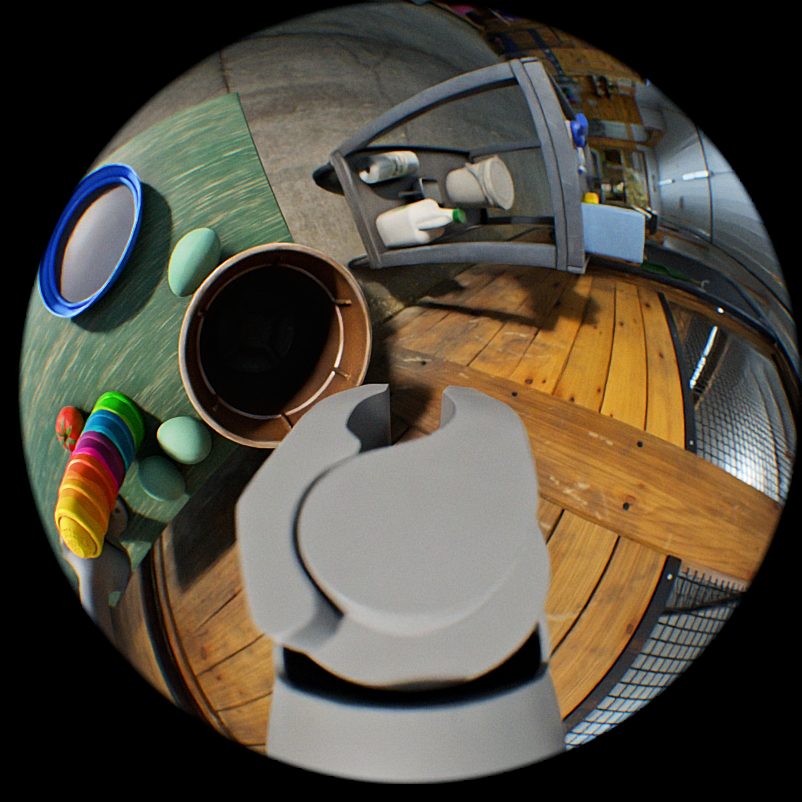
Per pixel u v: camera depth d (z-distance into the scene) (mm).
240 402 189
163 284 147
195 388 118
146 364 157
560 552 281
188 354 109
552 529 324
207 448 210
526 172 1596
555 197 265
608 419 398
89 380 87
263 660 192
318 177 562
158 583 282
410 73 451
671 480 240
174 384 193
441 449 58
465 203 836
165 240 126
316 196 633
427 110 256
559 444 408
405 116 276
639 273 758
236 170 145
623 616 139
